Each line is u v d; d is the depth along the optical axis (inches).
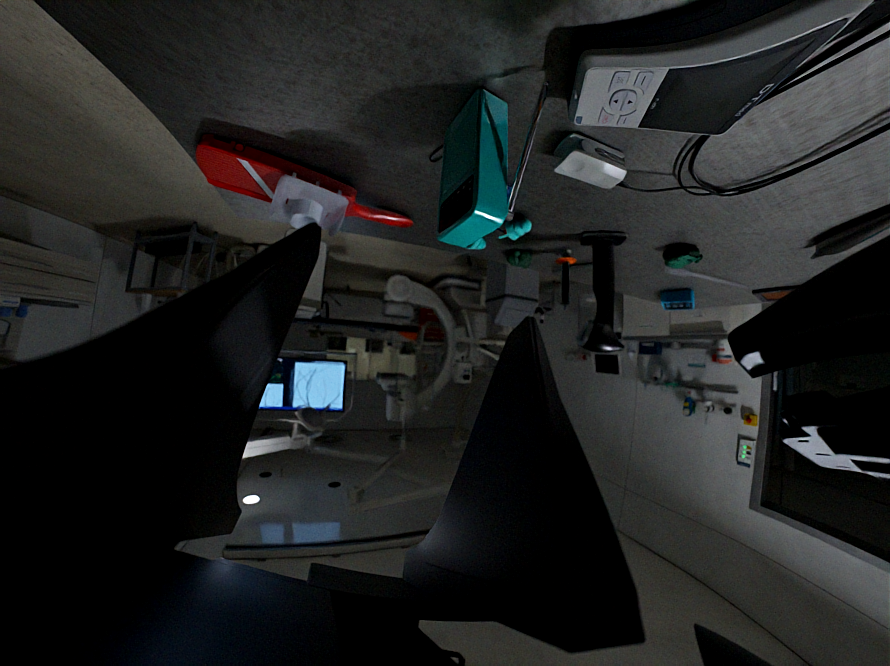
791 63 4.03
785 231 10.51
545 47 5.08
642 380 95.95
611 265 14.80
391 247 110.90
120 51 5.33
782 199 8.49
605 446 109.31
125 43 5.18
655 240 14.73
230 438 2.39
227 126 7.62
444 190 7.96
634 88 4.83
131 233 88.66
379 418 222.65
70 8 4.91
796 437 2.43
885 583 43.37
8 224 64.01
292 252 2.21
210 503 2.31
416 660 2.38
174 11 4.58
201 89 6.06
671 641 49.13
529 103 6.96
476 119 6.50
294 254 2.26
